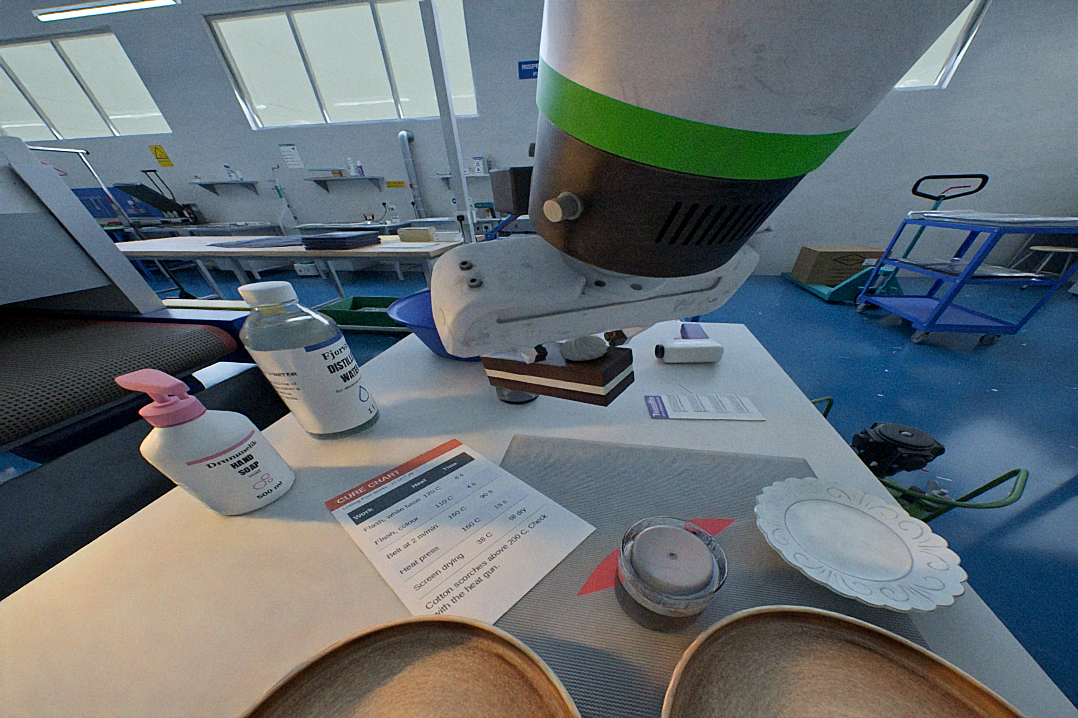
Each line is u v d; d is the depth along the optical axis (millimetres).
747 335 731
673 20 76
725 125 91
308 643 241
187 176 4706
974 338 2434
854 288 3132
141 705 213
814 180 3670
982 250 1949
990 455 1385
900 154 3432
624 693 213
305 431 462
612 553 296
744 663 220
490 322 191
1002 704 192
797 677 213
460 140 3940
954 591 242
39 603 269
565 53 95
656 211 119
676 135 95
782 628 237
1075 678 758
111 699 216
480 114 3756
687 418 467
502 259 178
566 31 92
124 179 4875
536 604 260
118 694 218
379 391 553
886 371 2030
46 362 683
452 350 205
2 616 261
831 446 413
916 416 1629
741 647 228
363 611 259
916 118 3253
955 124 3238
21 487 615
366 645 233
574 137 111
